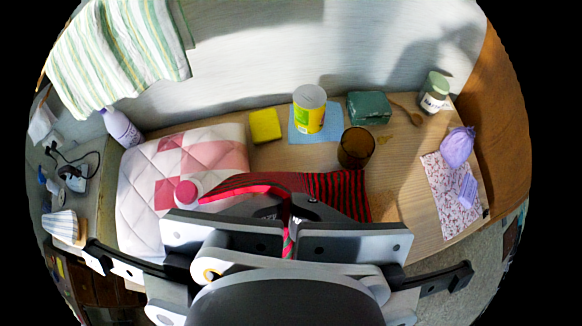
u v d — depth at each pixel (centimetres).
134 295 99.4
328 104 62.1
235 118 63.0
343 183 49.4
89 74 22.0
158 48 23.0
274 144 58.6
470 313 77.3
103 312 95.9
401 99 61.7
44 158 57.5
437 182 50.2
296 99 51.1
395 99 61.8
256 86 57.2
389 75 57.1
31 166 55.2
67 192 52.1
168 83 50.1
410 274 108.0
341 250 7.2
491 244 99.7
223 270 5.4
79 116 28.3
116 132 50.0
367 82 59.6
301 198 13.6
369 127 58.5
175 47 23.8
